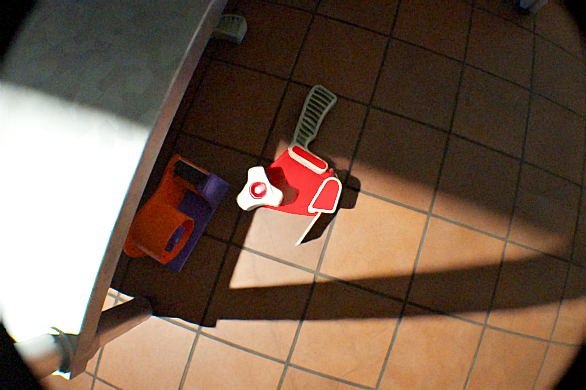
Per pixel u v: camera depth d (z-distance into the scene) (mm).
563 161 486
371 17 524
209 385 428
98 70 280
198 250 459
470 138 490
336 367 434
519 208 472
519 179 480
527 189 477
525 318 444
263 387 428
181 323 442
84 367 258
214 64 507
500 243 463
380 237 464
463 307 448
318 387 429
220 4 310
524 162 485
